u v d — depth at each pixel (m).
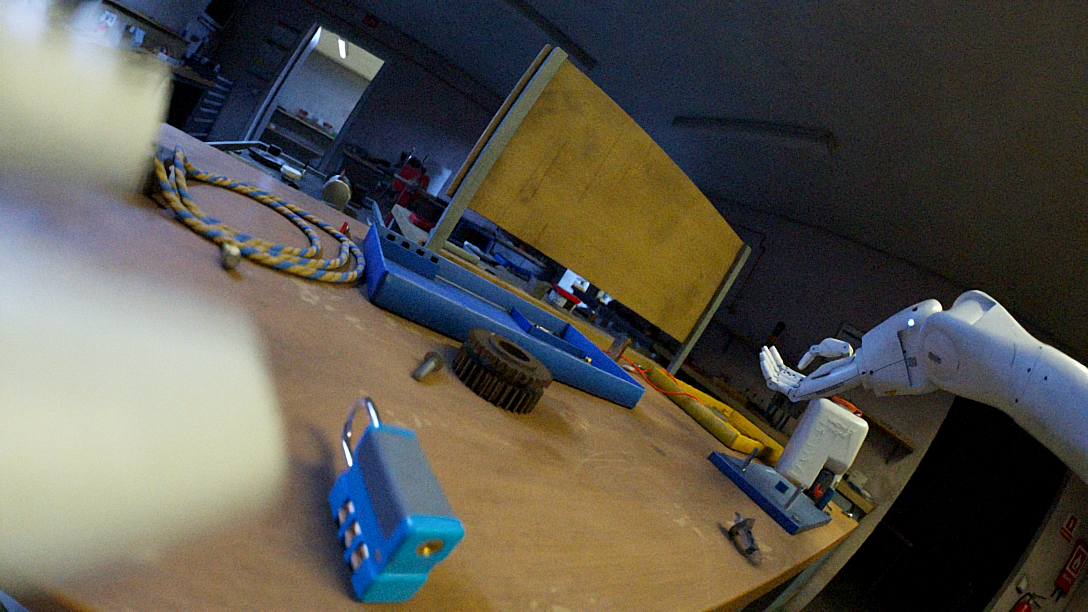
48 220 0.088
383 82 3.895
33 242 0.073
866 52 0.962
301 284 0.244
